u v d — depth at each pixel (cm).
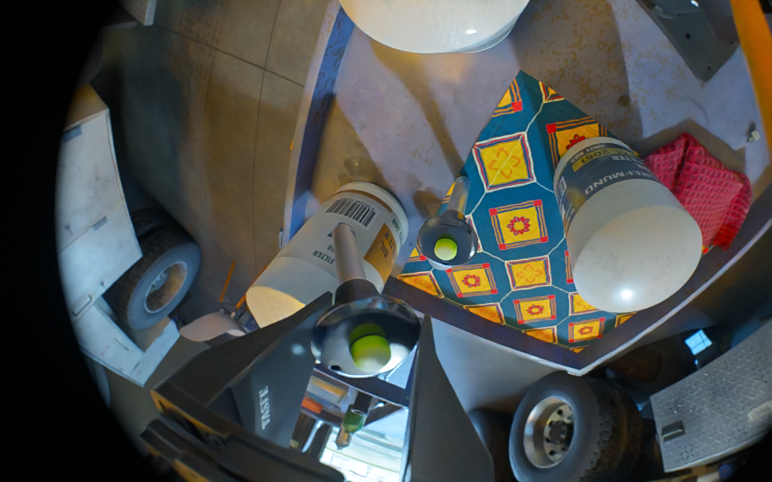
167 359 329.5
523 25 20.5
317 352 9.5
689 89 19.5
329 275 20.5
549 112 24.1
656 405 106.0
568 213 19.9
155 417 244.7
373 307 9.7
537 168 27.4
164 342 195.0
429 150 28.6
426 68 24.1
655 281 13.9
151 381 281.7
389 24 9.7
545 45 21.1
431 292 40.4
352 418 93.0
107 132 65.7
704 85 18.8
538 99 23.7
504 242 33.0
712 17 8.8
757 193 22.3
